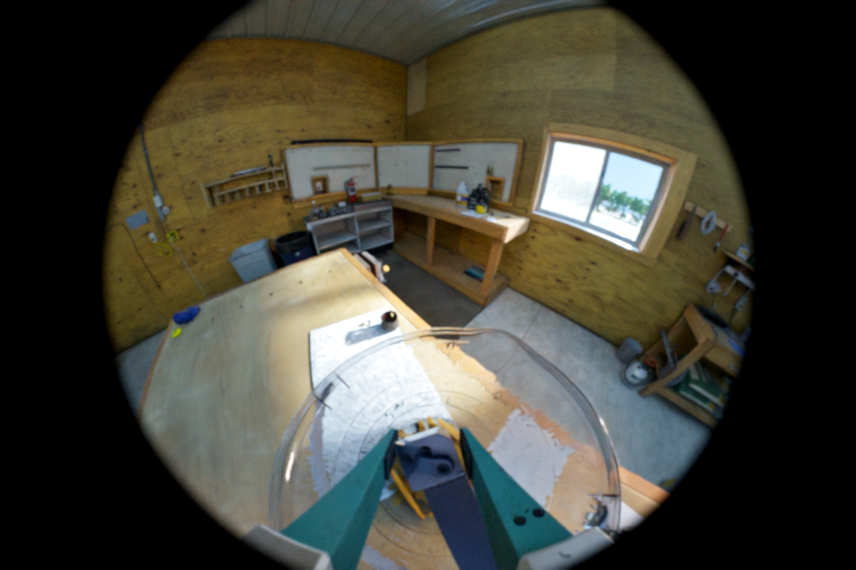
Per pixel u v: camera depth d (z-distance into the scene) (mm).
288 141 1519
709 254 463
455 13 763
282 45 763
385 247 2802
